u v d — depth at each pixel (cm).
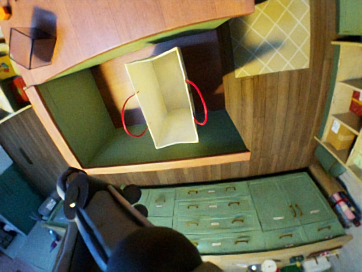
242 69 105.0
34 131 180.5
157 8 25.5
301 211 100.6
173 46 55.8
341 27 61.7
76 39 30.7
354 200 92.7
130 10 26.3
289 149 134.3
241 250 98.3
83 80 61.0
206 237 116.5
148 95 49.1
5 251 197.0
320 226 86.9
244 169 157.8
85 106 61.0
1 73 109.4
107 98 73.0
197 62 57.7
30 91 38.8
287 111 114.8
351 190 97.5
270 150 139.2
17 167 242.5
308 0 66.5
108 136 75.2
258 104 117.4
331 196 106.2
